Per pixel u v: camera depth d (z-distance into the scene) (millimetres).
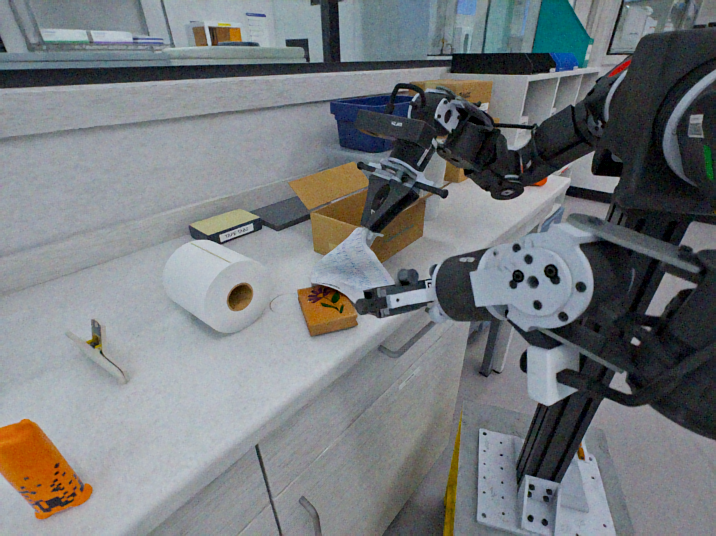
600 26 2761
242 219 794
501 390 1520
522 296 214
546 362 223
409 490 1032
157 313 556
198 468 348
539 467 657
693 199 336
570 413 565
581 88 1889
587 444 801
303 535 617
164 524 369
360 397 604
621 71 467
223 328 491
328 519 673
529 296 210
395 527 1082
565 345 232
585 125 516
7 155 567
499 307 249
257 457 448
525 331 240
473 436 820
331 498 652
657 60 329
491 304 235
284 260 697
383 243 666
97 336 452
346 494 698
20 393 425
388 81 1145
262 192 911
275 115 897
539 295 205
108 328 526
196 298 463
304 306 527
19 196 593
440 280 284
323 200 715
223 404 409
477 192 1035
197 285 463
